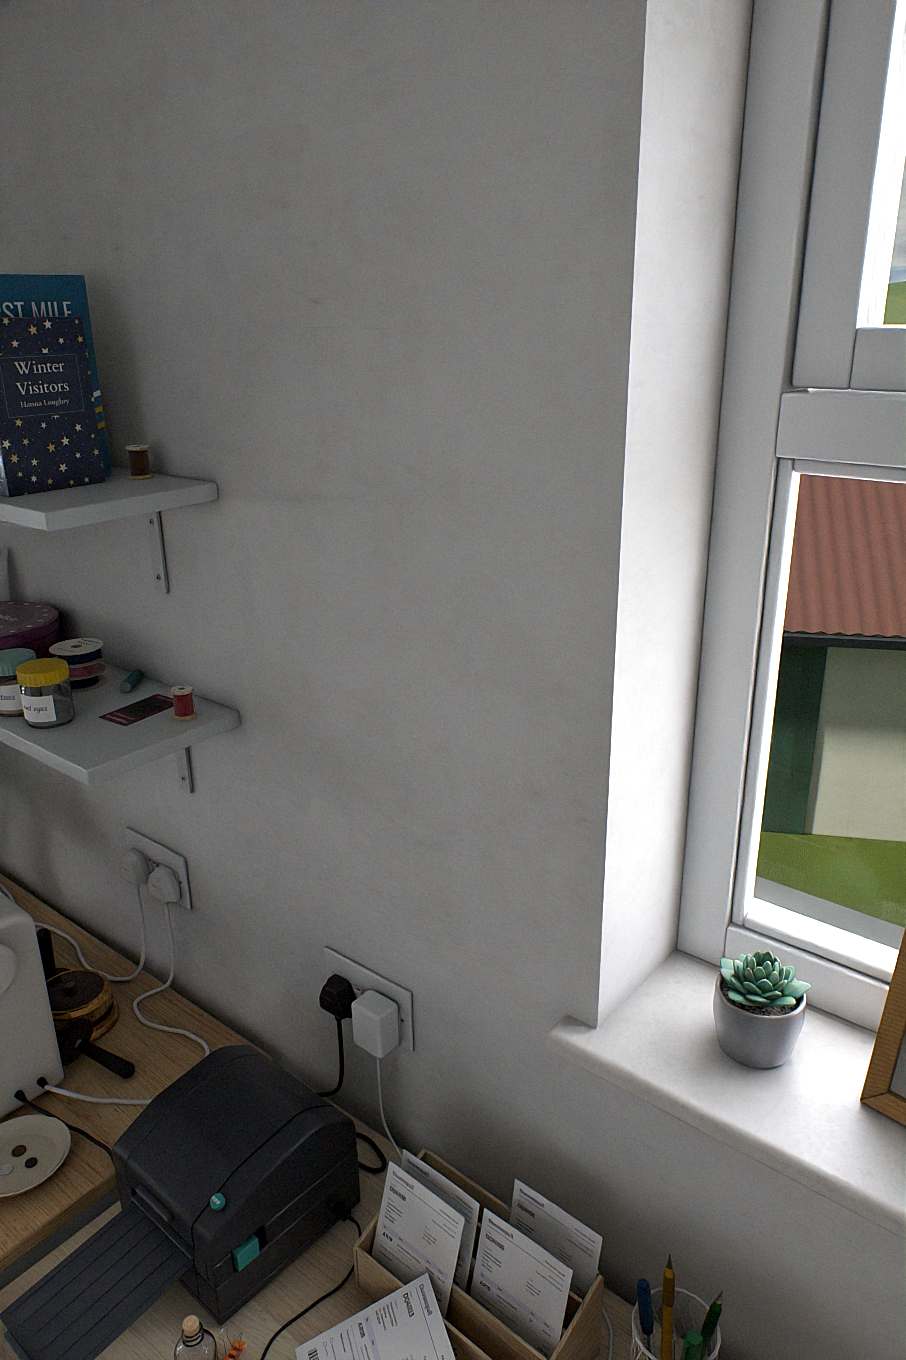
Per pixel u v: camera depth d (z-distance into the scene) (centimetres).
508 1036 106.6
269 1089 110.9
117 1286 99.6
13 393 102.1
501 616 90.4
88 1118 126.9
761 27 77.7
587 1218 106.8
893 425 79.8
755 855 106.7
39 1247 117.8
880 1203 78.6
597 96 70.8
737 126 80.1
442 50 77.7
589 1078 100.4
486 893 102.3
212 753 128.0
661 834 99.5
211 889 138.2
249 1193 99.9
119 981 152.6
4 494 104.5
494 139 77.0
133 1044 139.5
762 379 85.5
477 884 102.8
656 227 73.9
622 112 70.0
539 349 79.8
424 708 100.3
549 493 83.2
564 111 72.7
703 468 88.9
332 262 91.2
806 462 85.9
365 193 86.5
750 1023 89.8
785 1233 89.8
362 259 88.8
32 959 123.4
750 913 104.0
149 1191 104.0
